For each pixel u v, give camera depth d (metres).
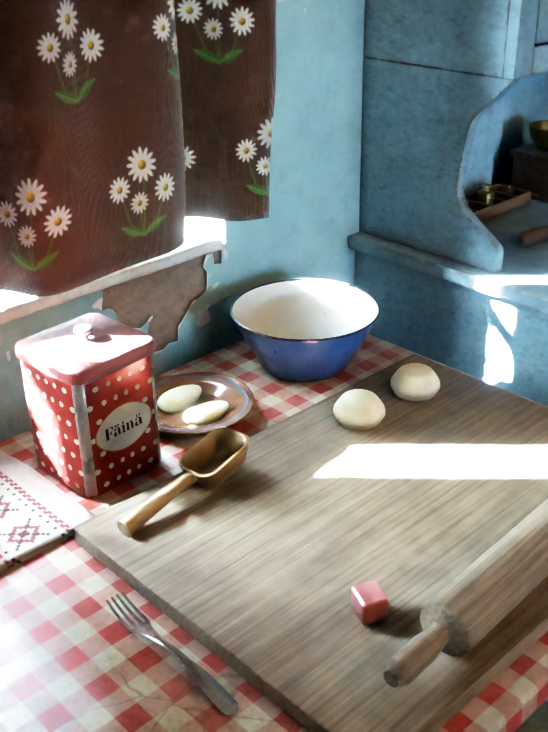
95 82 1.143
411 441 1.199
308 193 1.567
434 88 1.466
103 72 1.147
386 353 1.460
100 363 1.069
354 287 1.459
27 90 1.065
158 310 1.429
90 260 1.205
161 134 1.224
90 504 1.126
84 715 0.845
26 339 1.124
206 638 0.907
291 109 1.478
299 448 1.189
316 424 1.240
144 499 1.099
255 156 1.371
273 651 0.882
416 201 1.568
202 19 1.290
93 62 1.133
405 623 0.911
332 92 1.528
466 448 1.182
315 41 1.466
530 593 0.945
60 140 1.114
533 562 0.917
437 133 1.491
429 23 1.433
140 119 1.195
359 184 1.650
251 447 1.193
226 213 1.405
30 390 1.131
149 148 1.218
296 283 1.491
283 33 1.415
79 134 1.139
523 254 1.573
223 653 0.892
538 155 1.792
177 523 1.057
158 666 0.895
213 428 1.240
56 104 1.094
